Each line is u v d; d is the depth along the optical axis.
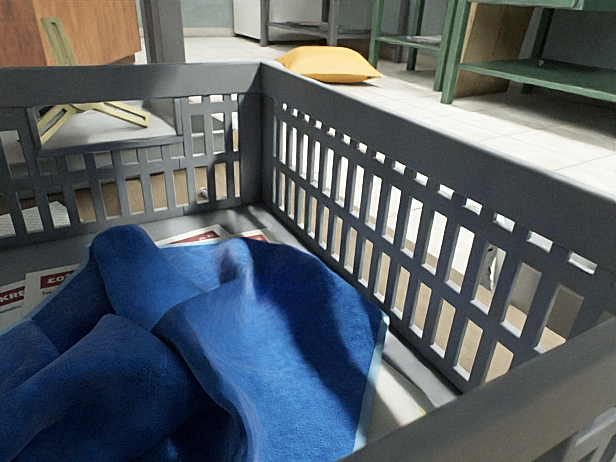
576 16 2.158
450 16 2.148
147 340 0.240
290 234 0.448
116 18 2.307
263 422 0.250
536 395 0.091
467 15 1.898
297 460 0.233
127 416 0.229
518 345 0.237
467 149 0.238
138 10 3.524
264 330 0.315
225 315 0.301
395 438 0.079
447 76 2.017
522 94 2.354
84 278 0.357
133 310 0.290
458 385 0.284
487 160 0.228
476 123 1.791
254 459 0.201
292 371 0.286
